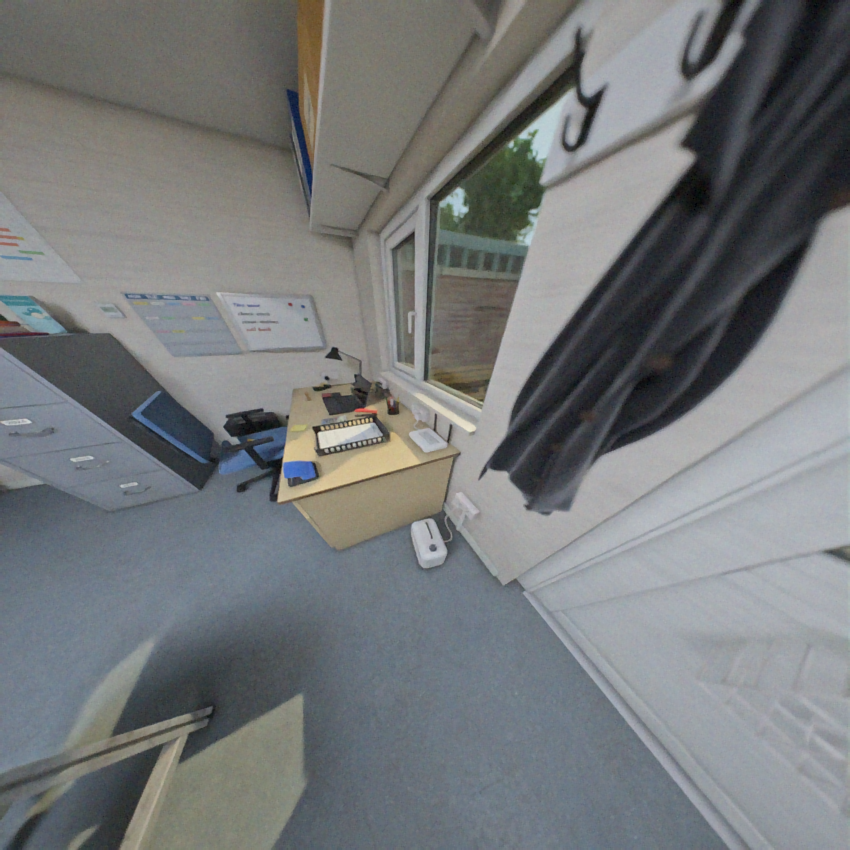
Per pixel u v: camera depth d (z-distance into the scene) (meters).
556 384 0.297
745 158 0.158
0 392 0.835
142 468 1.234
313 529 1.212
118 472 1.197
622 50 0.243
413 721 0.630
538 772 0.559
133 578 0.981
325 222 1.112
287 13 0.590
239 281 1.288
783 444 0.278
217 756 0.579
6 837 0.489
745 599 0.372
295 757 0.578
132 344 1.280
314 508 0.777
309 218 1.118
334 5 0.348
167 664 0.735
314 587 0.948
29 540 1.151
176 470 1.345
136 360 1.328
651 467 0.350
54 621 0.840
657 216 0.206
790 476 0.281
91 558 1.064
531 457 0.367
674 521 0.403
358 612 0.866
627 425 0.291
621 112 0.256
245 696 0.672
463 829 0.496
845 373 0.233
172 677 0.708
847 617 0.284
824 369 0.207
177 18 0.600
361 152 0.651
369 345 1.786
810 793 0.374
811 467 0.266
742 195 0.165
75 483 1.147
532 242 0.407
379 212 0.922
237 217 1.130
